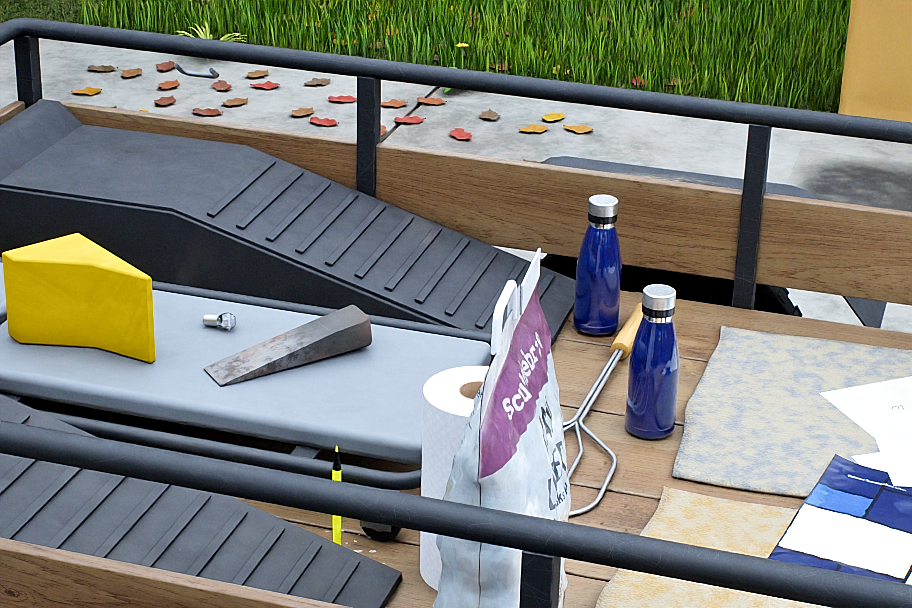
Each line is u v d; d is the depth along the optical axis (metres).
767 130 2.746
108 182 2.823
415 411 2.318
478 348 2.481
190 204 2.763
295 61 2.929
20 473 2.112
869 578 1.617
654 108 2.786
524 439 1.786
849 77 4.937
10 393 2.402
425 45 5.360
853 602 1.608
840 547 2.244
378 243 2.826
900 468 2.419
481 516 1.696
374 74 2.898
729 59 5.557
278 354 2.398
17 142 2.904
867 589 1.606
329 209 2.875
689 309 2.860
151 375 2.389
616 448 2.463
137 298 2.385
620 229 2.883
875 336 2.790
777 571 1.627
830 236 2.787
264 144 3.009
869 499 2.347
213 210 2.757
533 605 1.708
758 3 5.862
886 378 2.653
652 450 2.461
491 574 1.785
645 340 2.435
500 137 4.898
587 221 2.894
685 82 5.332
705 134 4.957
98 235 2.787
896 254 2.768
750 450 2.455
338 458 2.164
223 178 2.863
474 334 2.562
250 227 2.755
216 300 2.598
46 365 2.407
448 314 2.698
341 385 2.376
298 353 2.408
